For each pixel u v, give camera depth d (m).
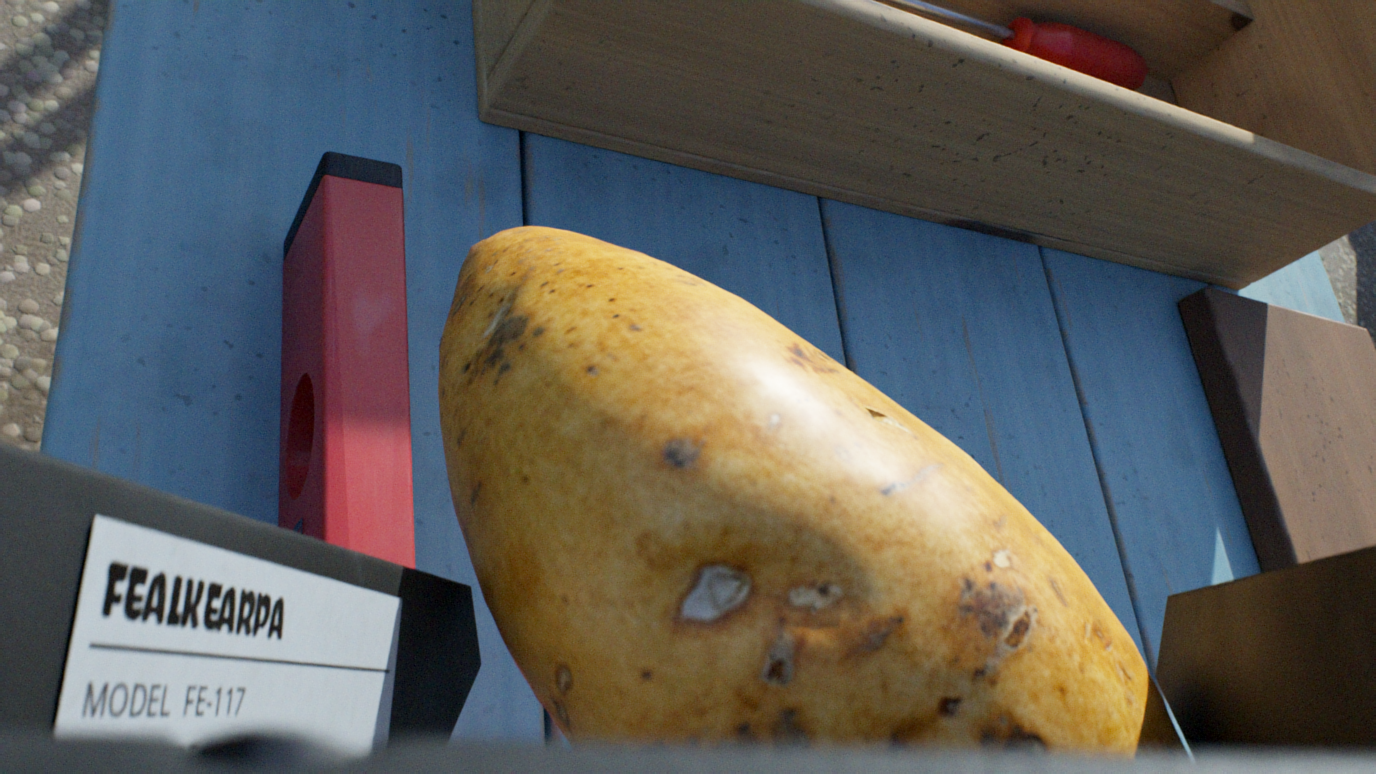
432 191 0.379
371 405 0.280
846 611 0.100
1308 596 0.088
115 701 0.060
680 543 0.100
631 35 0.370
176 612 0.066
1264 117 0.629
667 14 0.363
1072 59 0.592
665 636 0.100
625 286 0.118
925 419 0.461
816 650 0.099
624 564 0.101
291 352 0.314
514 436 0.110
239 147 0.348
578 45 0.371
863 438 0.110
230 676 0.072
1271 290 0.664
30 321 1.011
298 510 0.286
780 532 0.101
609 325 0.113
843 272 0.472
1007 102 0.436
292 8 0.380
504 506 0.109
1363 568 0.080
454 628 0.121
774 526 0.101
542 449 0.107
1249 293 0.649
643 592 0.100
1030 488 0.477
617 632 0.101
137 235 0.320
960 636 0.101
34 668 0.054
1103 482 0.508
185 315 0.318
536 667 0.110
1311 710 0.088
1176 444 0.548
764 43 0.384
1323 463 0.574
